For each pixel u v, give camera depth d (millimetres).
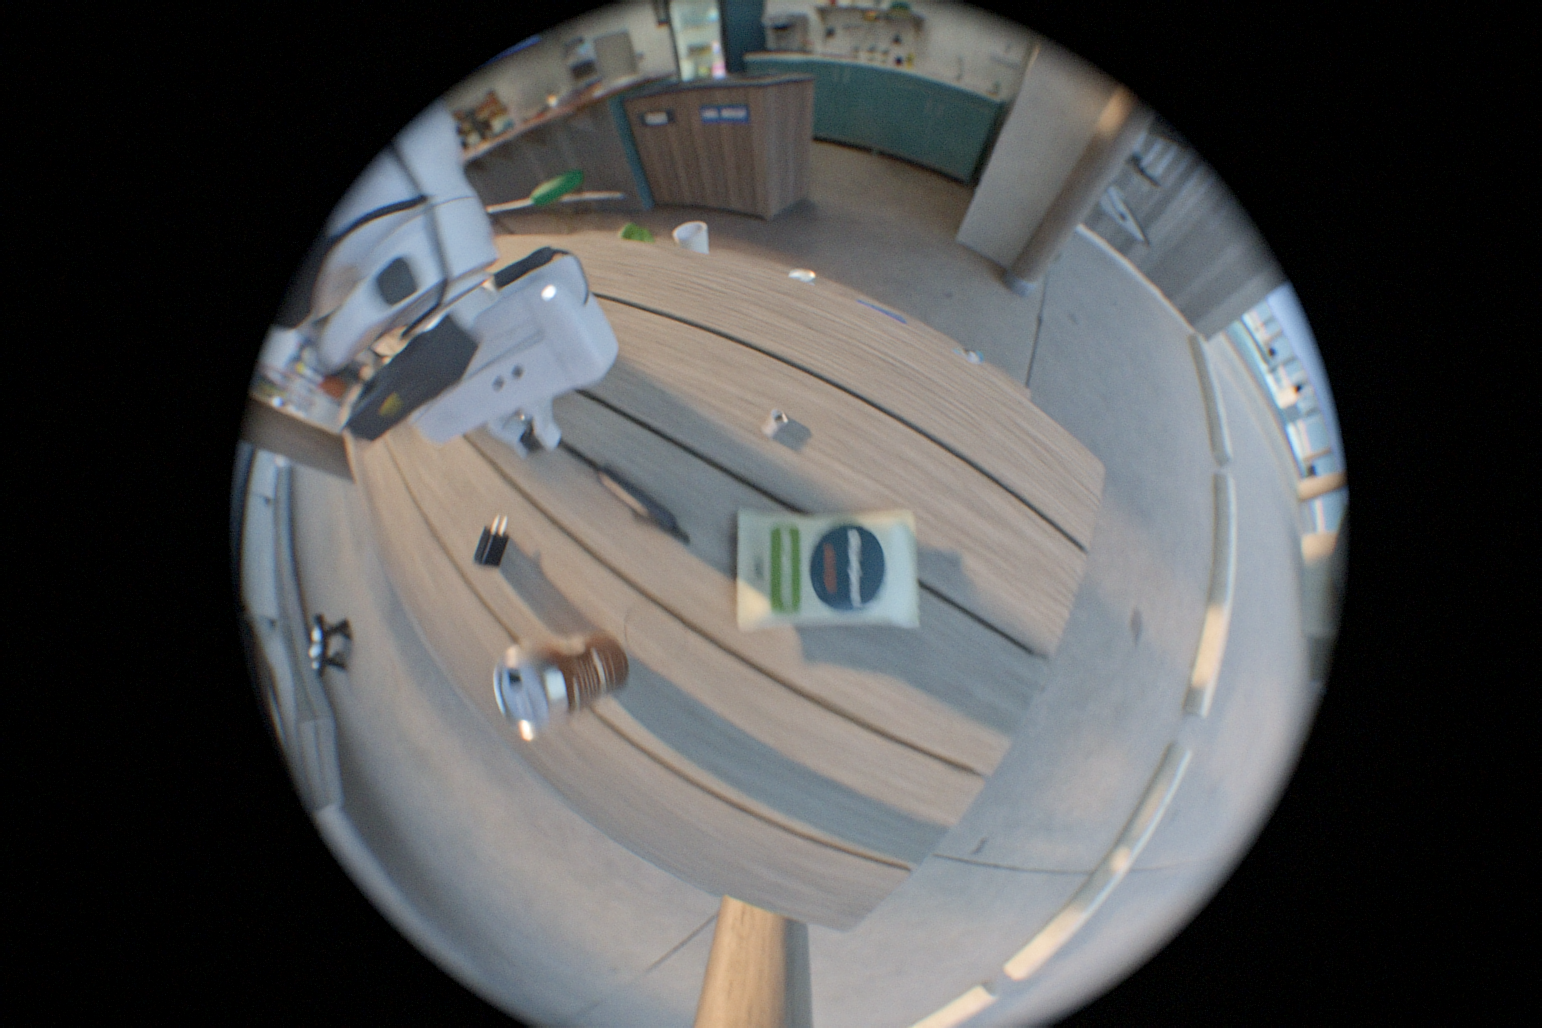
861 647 279
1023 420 321
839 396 322
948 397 324
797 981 187
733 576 290
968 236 1301
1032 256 1032
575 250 388
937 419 318
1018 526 298
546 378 157
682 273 360
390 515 302
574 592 286
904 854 236
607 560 293
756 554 281
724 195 1244
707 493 303
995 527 298
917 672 275
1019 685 270
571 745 257
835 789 254
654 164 1089
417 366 71
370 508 304
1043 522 299
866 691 272
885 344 335
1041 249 963
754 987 166
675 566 292
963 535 297
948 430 316
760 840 243
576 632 279
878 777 256
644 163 1086
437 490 307
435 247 61
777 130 822
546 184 944
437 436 163
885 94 1005
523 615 281
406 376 72
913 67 804
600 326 155
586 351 150
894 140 1402
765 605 271
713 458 311
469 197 64
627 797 249
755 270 359
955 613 284
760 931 278
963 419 319
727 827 245
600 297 368
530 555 292
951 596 287
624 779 253
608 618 283
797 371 327
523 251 404
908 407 320
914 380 327
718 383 325
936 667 275
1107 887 574
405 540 294
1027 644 278
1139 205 904
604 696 223
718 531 297
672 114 735
